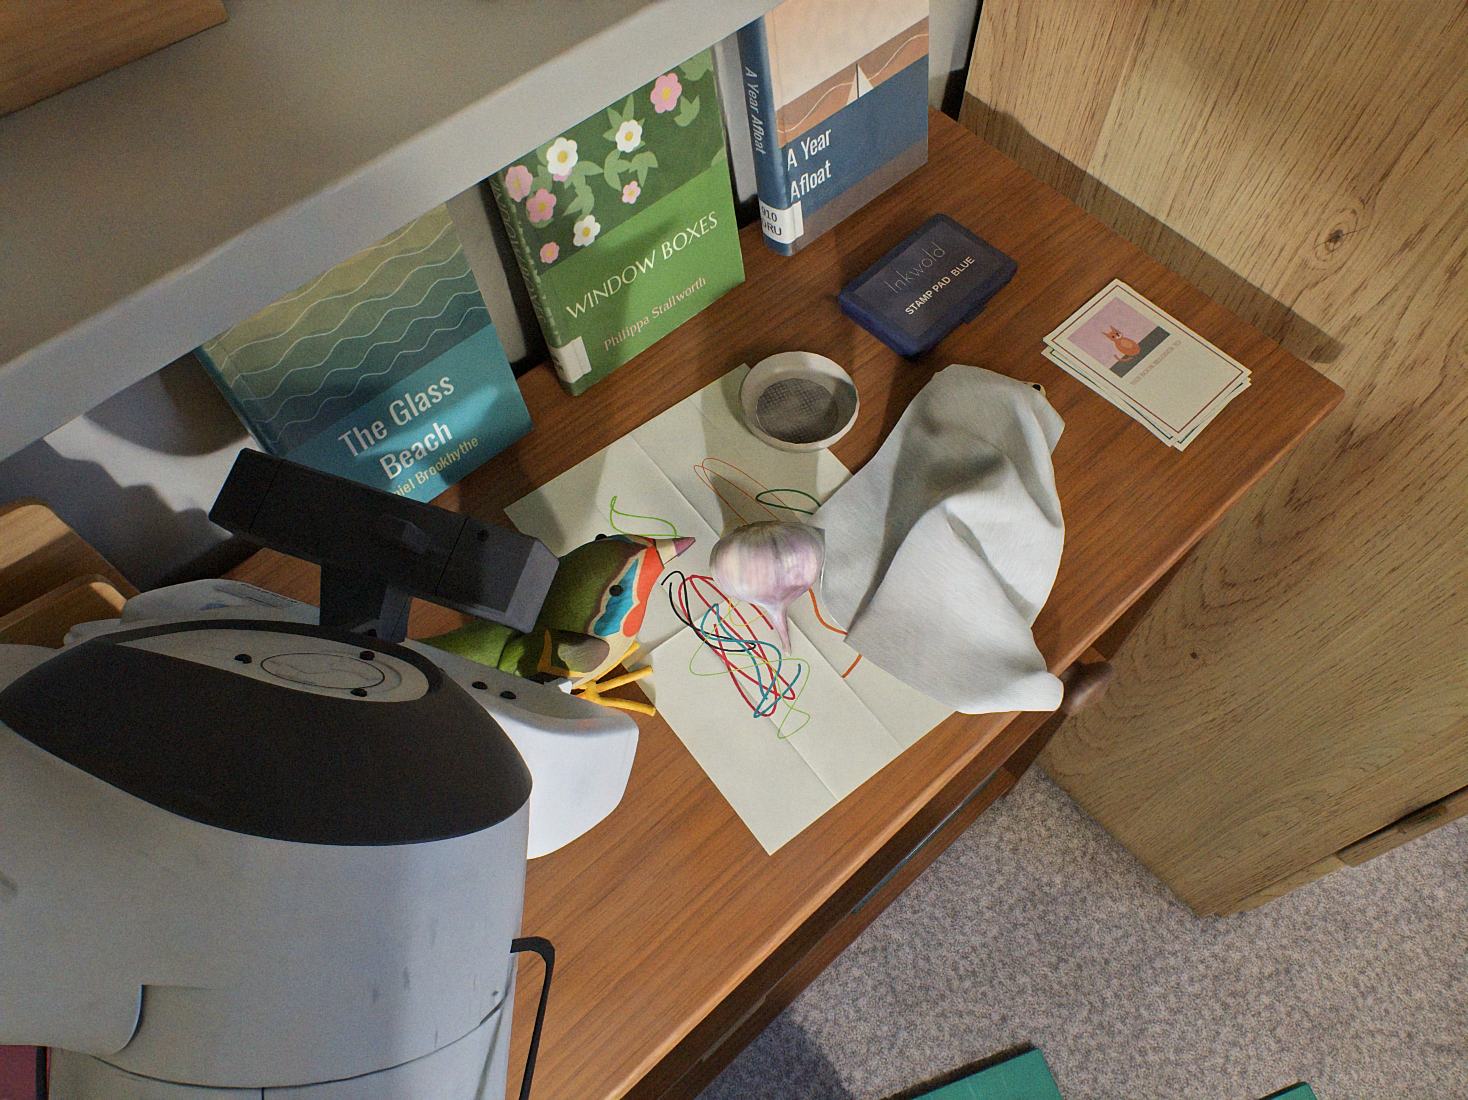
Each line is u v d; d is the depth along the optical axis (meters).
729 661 0.563
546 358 0.694
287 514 0.395
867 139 0.678
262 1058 0.202
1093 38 0.680
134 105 0.265
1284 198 0.647
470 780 0.226
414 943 0.212
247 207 0.249
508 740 0.254
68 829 0.201
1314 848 1.027
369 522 0.390
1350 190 0.613
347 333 0.512
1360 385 0.685
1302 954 1.275
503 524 0.602
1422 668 0.788
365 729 0.217
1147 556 0.593
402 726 0.223
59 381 0.237
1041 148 0.766
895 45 0.648
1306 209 0.640
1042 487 0.573
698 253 0.642
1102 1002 1.250
